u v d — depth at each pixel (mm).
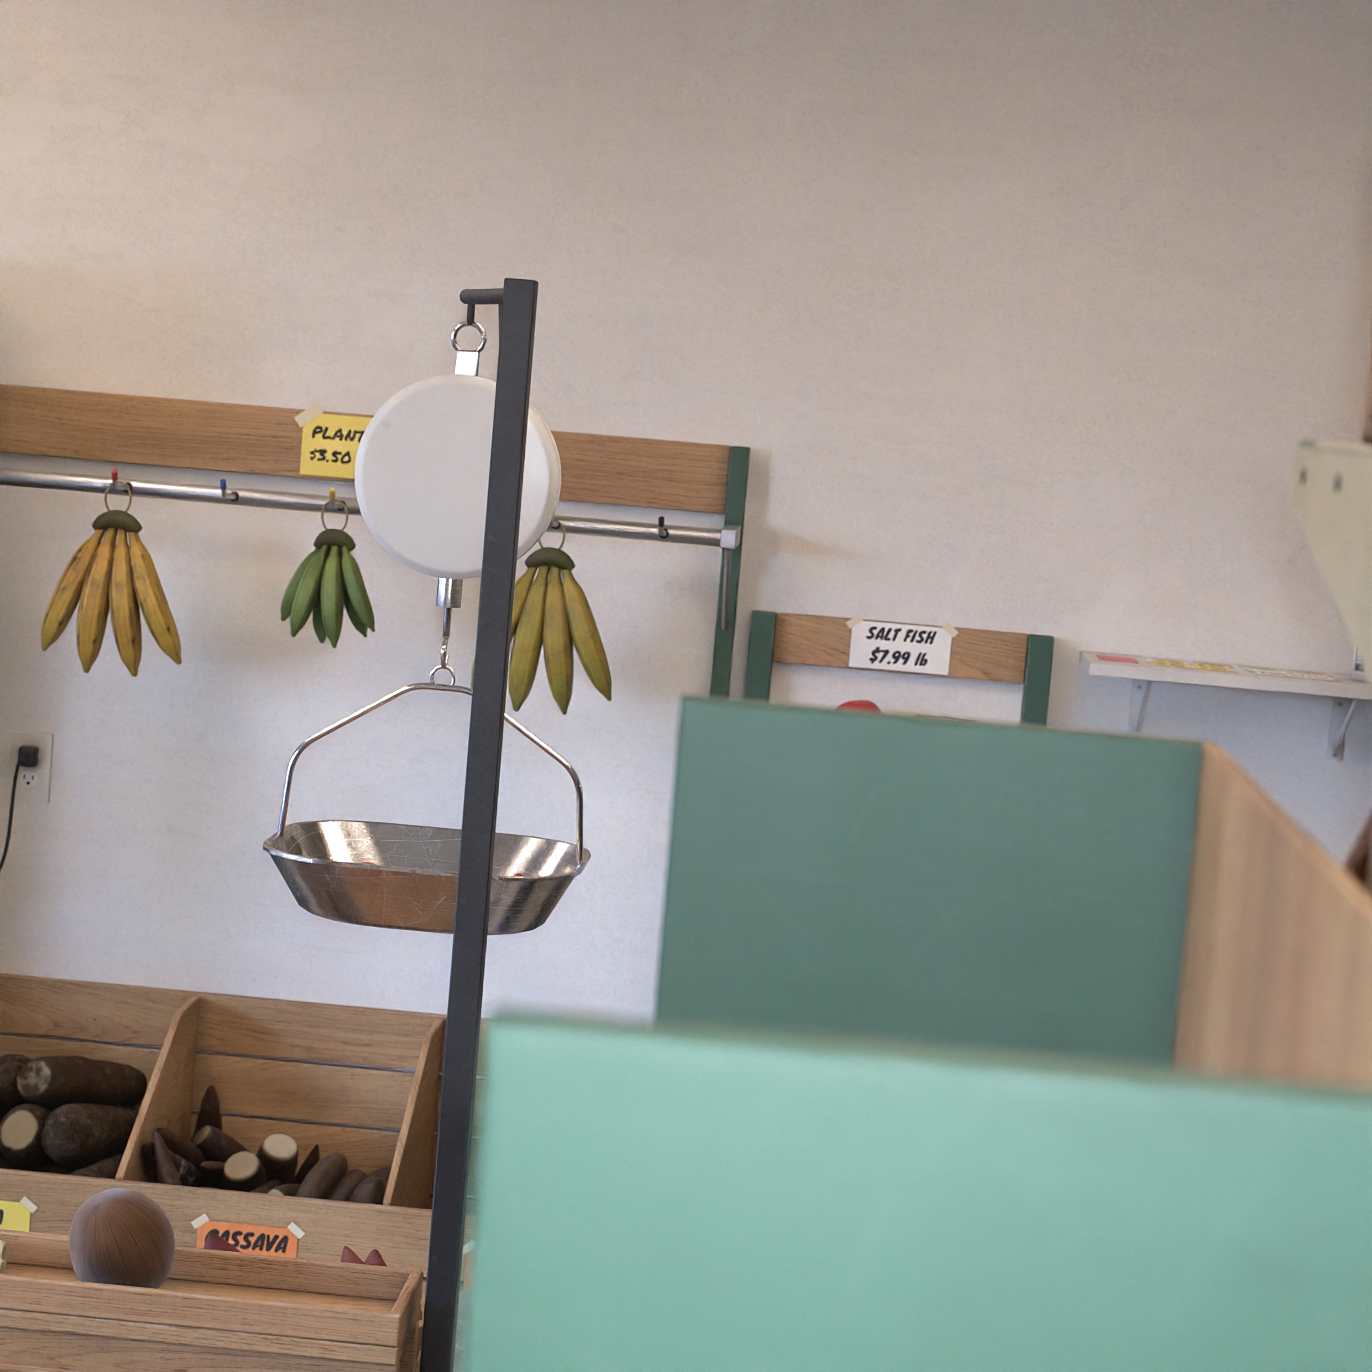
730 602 5259
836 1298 801
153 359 5325
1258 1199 793
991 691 5297
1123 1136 793
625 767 5341
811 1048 799
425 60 5259
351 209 5286
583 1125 800
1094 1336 798
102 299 5321
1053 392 5250
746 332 5269
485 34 5250
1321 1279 794
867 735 1649
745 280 5261
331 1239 4878
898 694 5306
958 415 5261
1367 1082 1075
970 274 5241
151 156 5297
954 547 5280
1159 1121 792
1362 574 1433
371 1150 5400
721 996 1665
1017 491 5267
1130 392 5243
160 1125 5155
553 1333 805
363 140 5276
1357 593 1442
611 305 5277
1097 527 5265
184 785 5384
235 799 5381
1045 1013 1657
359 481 3373
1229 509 5251
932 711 5305
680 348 5277
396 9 5254
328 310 5303
